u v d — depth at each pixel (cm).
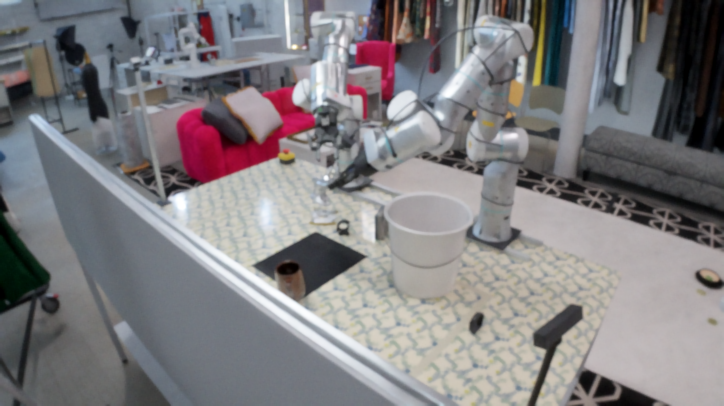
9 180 447.3
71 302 249.2
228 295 51.9
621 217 332.5
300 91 151.3
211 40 1023.0
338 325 124.9
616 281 137.1
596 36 344.6
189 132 375.5
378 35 658.8
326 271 149.1
